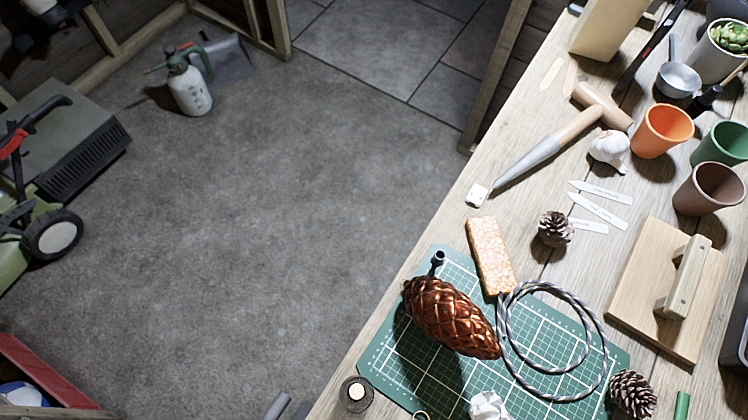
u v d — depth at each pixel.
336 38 2.007
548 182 0.682
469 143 1.658
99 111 1.473
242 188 1.628
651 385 0.551
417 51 1.989
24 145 1.398
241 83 1.857
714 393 0.549
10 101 1.558
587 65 0.799
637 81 0.786
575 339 0.571
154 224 1.549
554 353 0.562
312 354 1.369
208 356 1.355
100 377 1.316
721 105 0.767
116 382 1.312
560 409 0.532
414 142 1.752
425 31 2.050
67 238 1.453
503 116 0.738
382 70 1.929
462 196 0.665
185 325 1.395
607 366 0.557
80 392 1.281
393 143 1.746
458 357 0.555
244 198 1.609
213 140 1.720
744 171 0.705
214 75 1.869
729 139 0.684
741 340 0.526
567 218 0.604
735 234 0.653
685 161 0.710
